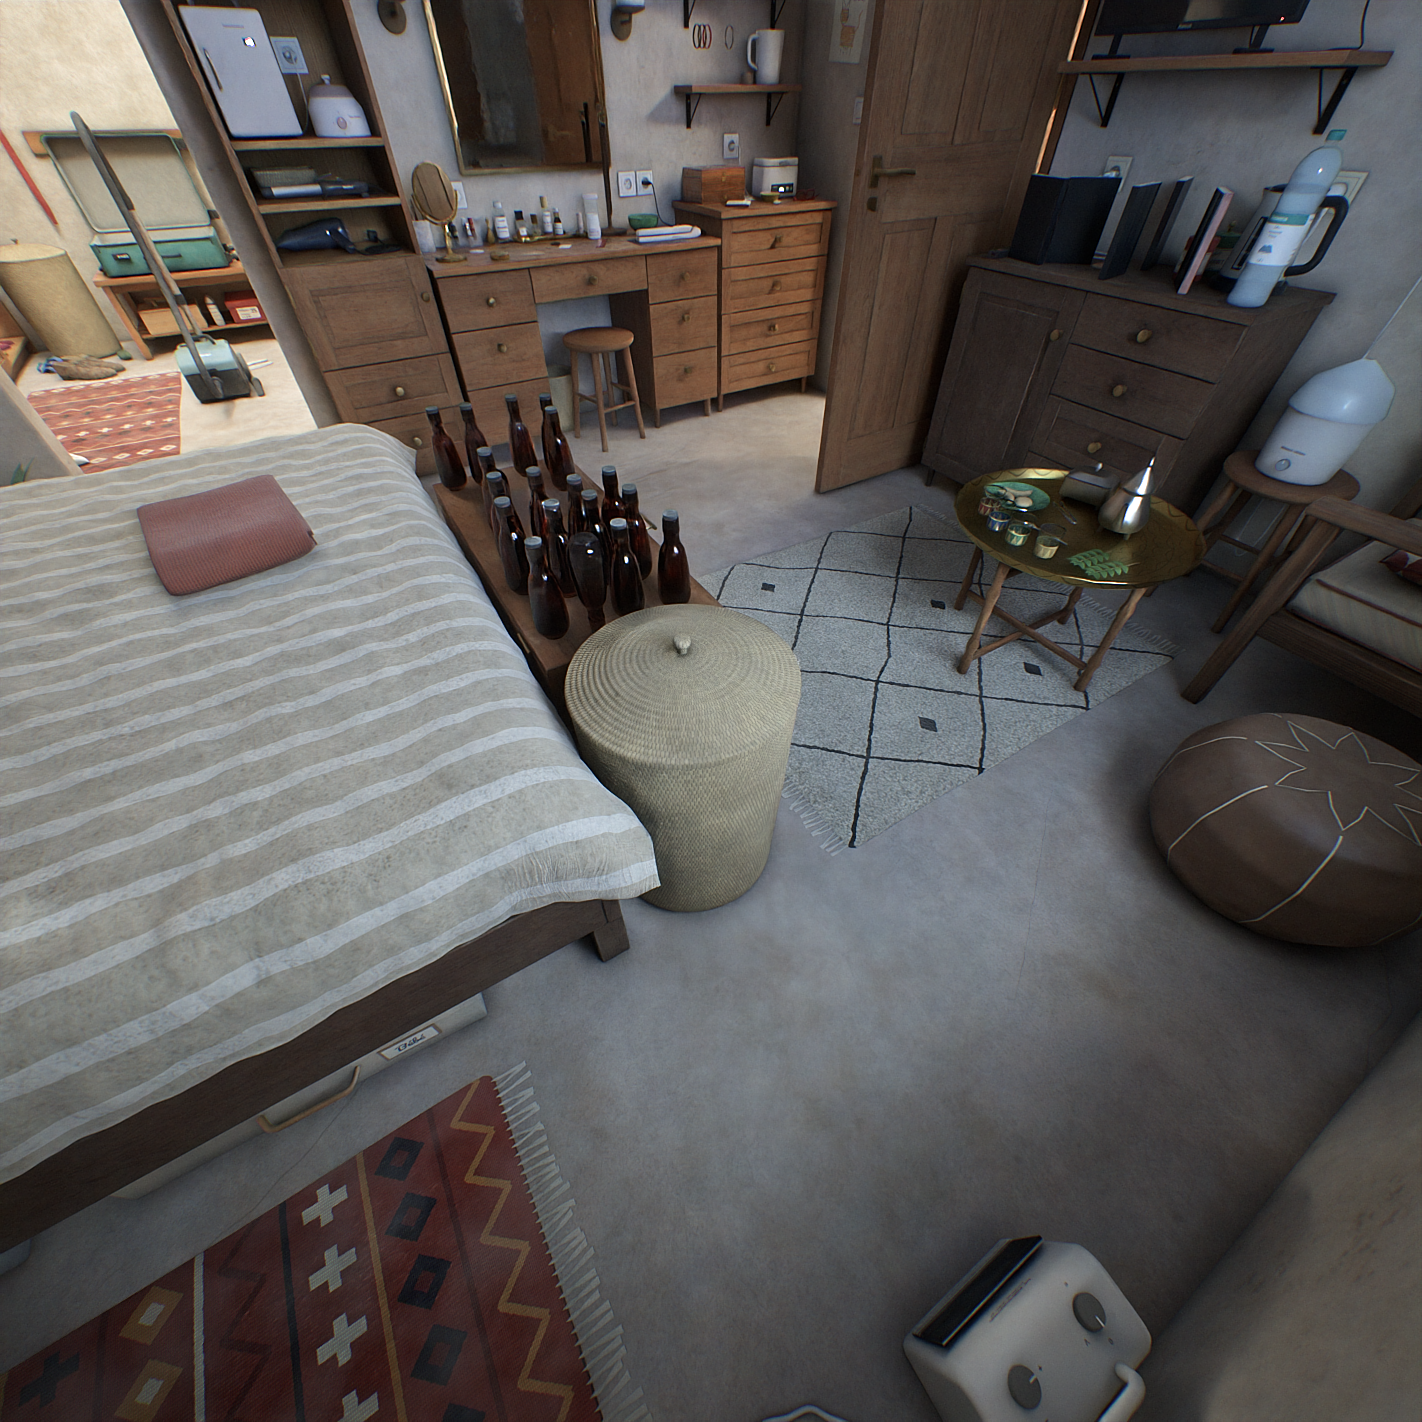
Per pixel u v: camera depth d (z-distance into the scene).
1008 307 2.037
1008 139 2.046
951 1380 0.687
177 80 1.970
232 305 4.022
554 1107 1.040
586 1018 1.139
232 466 1.587
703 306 2.828
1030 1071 1.076
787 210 2.758
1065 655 1.733
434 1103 1.045
